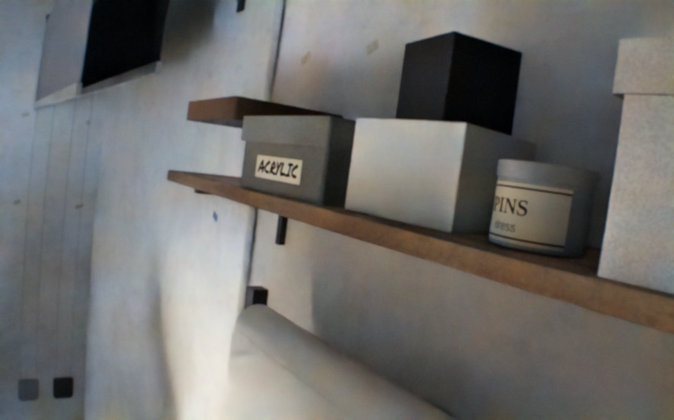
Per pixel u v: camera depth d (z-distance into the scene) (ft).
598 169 1.783
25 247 7.691
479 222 1.680
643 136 1.012
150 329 5.716
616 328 1.690
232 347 2.871
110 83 5.515
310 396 2.236
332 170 1.991
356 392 2.052
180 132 5.270
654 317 0.929
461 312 2.241
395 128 1.749
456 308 2.265
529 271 1.161
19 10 7.477
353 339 2.820
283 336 2.554
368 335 2.723
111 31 5.874
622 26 1.725
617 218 1.047
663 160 0.980
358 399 2.022
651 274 0.989
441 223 1.603
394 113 2.671
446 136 1.603
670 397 1.521
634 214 1.021
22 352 8.181
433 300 2.377
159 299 5.497
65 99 4.302
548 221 1.314
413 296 2.480
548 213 1.313
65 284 8.484
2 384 8.032
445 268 2.332
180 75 5.420
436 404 2.314
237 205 4.066
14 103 7.655
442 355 2.309
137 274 6.241
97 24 6.757
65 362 8.621
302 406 2.280
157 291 5.566
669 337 1.545
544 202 1.315
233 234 4.092
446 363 2.287
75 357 8.714
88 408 8.545
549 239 1.316
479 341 2.152
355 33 2.981
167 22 5.999
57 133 8.103
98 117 8.447
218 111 2.750
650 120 1.002
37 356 8.333
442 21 2.434
